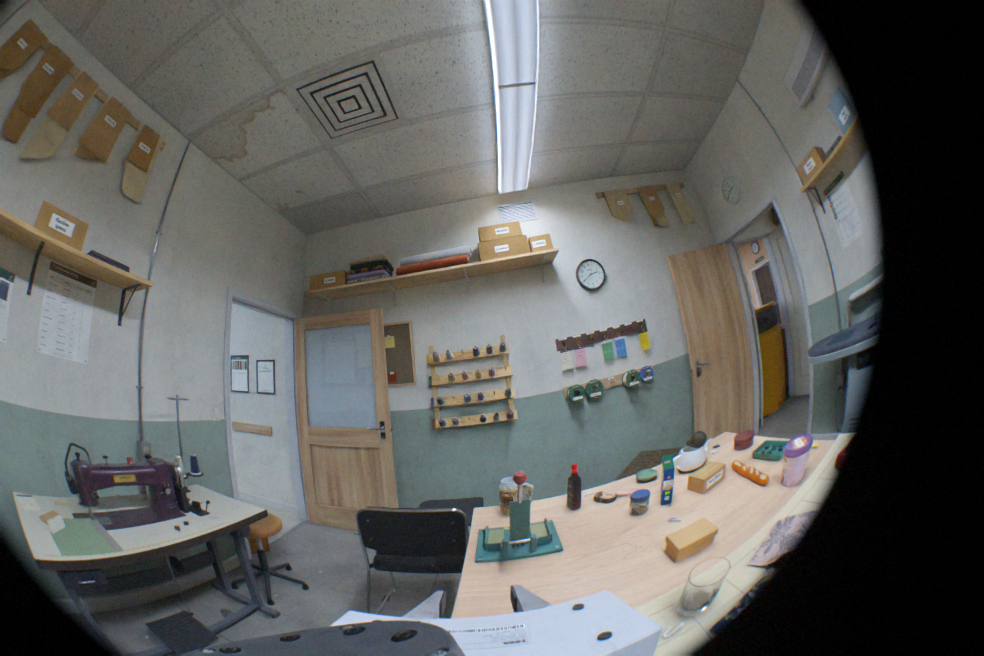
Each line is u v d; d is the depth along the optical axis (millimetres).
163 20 820
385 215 3011
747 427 1130
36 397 483
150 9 719
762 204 1128
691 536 225
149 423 1092
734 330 1513
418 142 2077
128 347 1105
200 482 1255
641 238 2222
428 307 2611
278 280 2623
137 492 821
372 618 79
